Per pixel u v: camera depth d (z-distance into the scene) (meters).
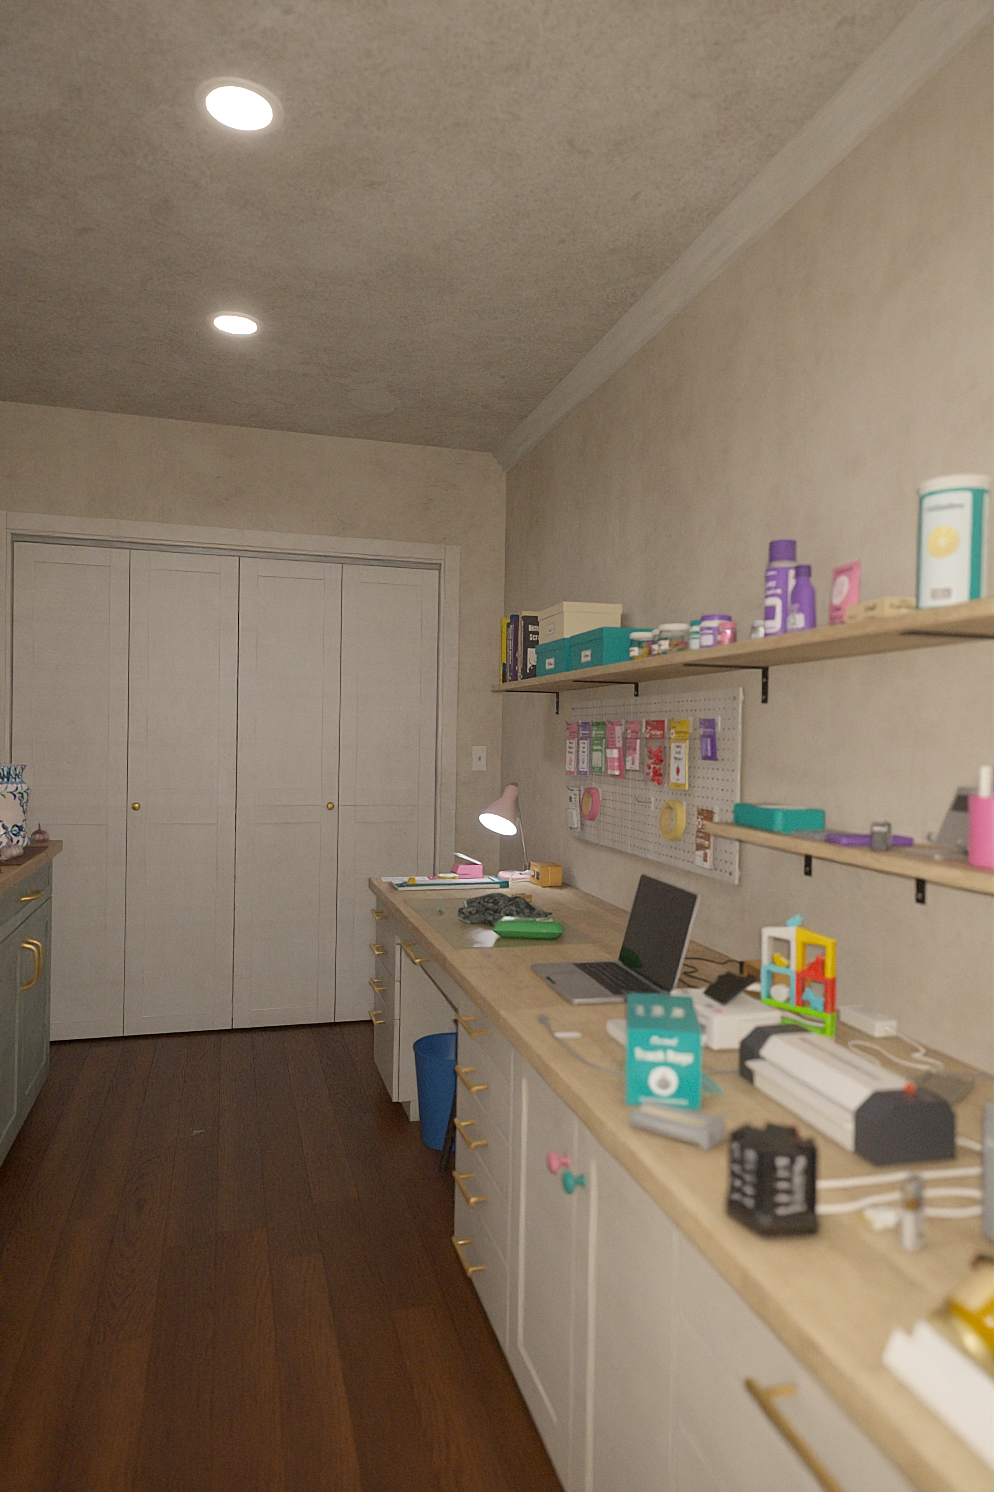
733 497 2.437
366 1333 2.110
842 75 1.905
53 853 3.184
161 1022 4.110
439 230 2.496
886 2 1.722
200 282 2.813
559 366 3.384
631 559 3.046
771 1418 0.929
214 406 3.872
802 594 1.887
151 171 2.268
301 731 4.252
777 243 2.264
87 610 4.009
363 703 4.324
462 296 2.863
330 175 2.265
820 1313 0.922
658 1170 1.215
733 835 2.018
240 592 4.164
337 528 4.234
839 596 1.801
